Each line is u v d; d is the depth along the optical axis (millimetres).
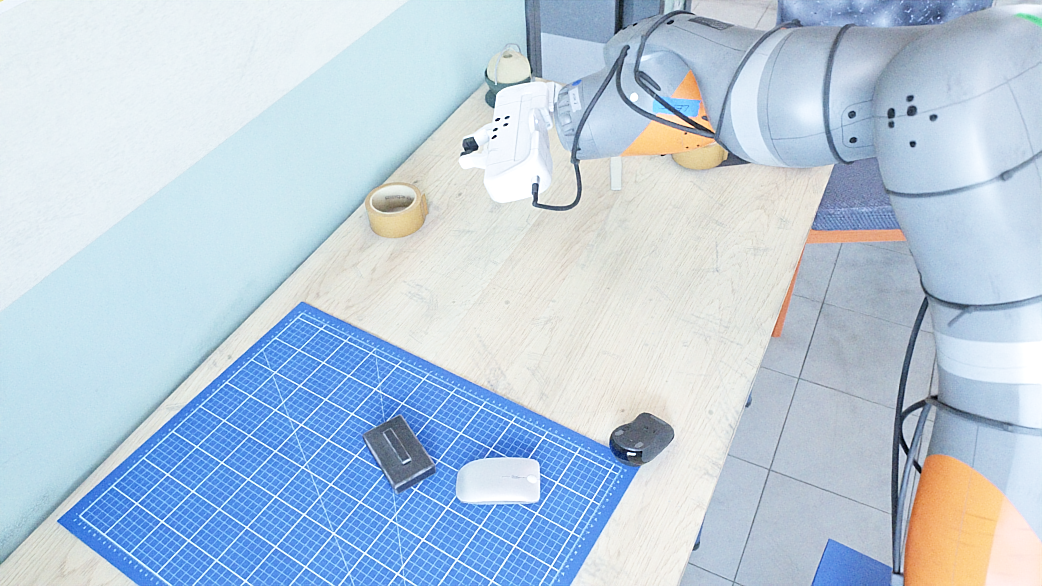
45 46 841
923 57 564
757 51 749
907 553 688
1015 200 548
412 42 1462
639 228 1335
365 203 1352
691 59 809
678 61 880
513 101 1037
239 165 1150
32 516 998
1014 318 587
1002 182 544
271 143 1198
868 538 1697
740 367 1105
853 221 1827
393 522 959
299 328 1207
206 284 1159
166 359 1130
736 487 1805
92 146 926
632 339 1154
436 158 1521
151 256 1051
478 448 1029
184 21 993
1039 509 596
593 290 1233
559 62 3068
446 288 1256
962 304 609
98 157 938
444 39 1560
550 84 1056
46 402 969
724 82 770
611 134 927
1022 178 544
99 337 1013
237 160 1144
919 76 559
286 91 1196
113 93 931
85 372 1009
